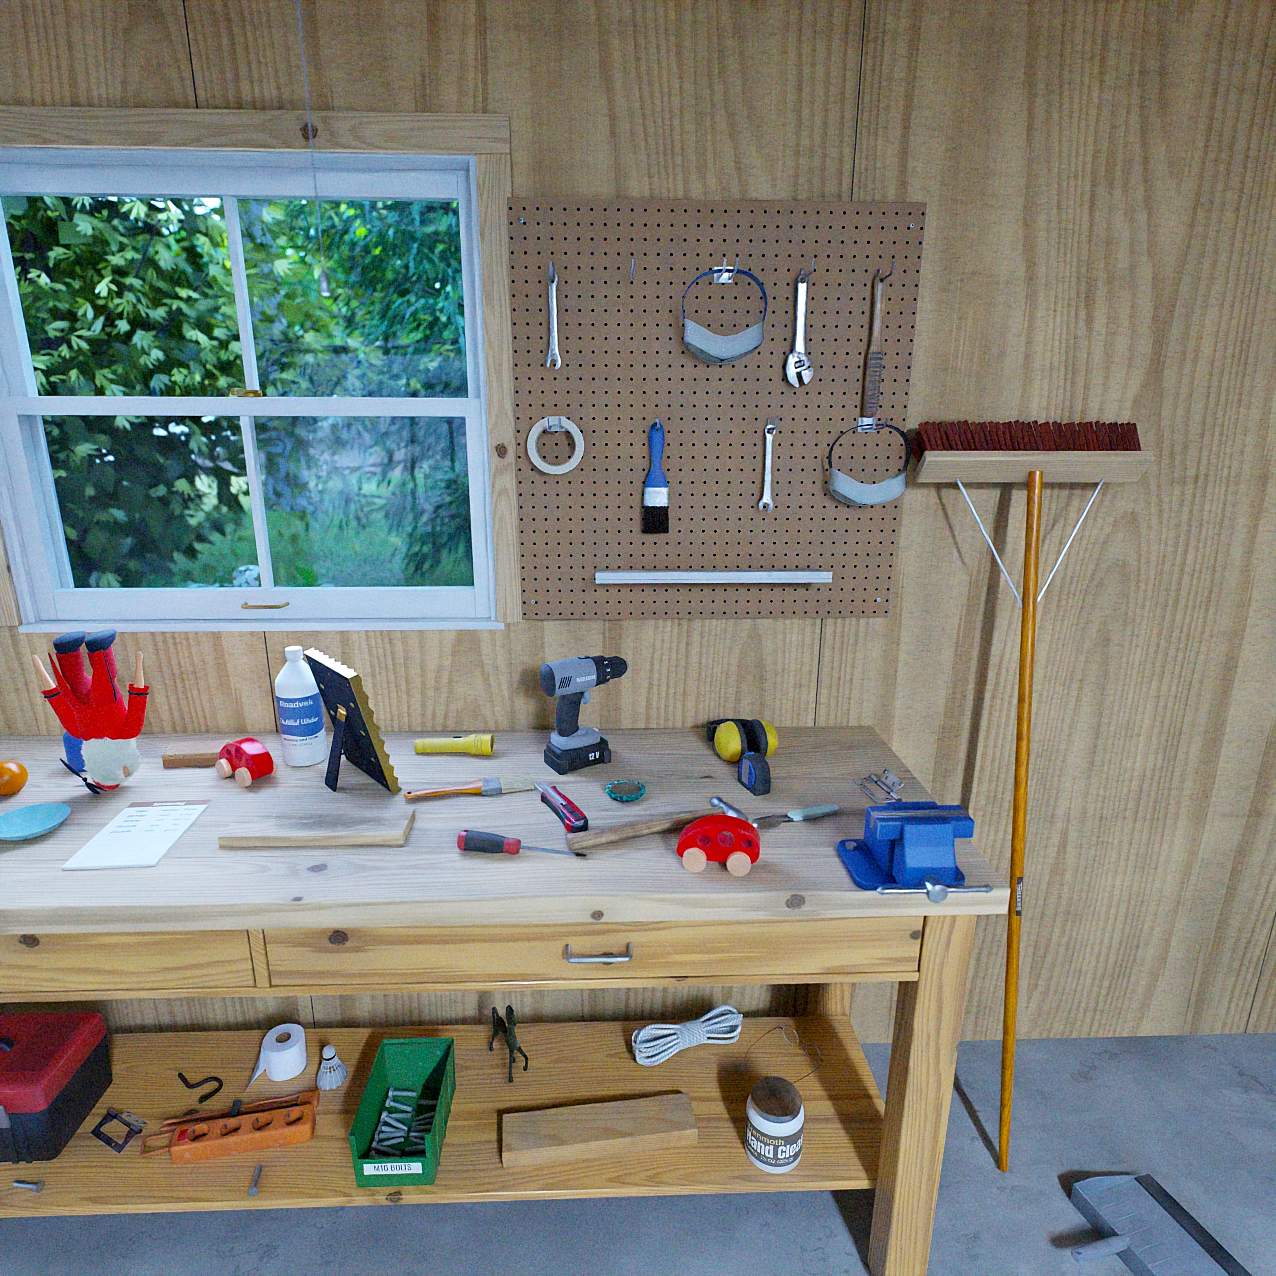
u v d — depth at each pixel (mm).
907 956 1272
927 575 1748
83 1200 1457
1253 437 1693
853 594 1729
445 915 1180
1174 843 1958
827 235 1531
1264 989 2089
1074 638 1801
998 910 1215
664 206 1507
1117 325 1620
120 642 1720
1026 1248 1577
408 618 1763
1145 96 1508
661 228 1517
